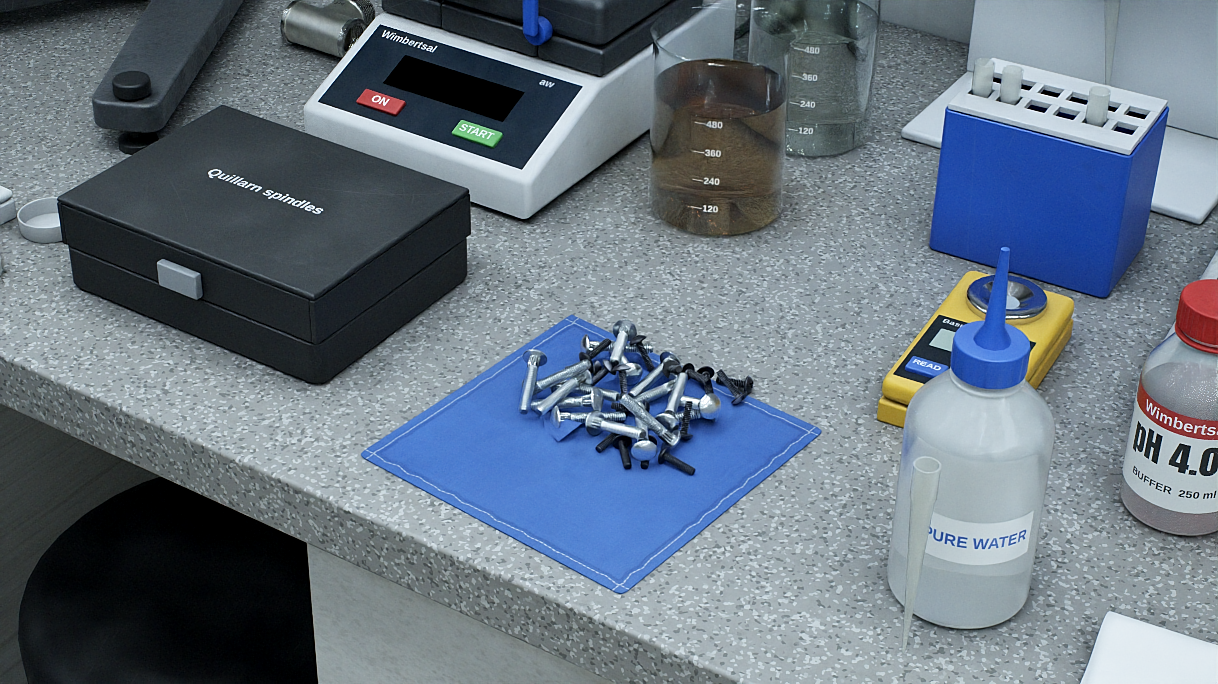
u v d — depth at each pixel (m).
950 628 1.033
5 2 1.566
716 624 1.033
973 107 1.277
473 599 1.083
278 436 1.158
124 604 1.567
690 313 1.271
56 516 1.963
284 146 1.307
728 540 1.088
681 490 1.122
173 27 1.505
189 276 1.204
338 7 1.558
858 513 1.109
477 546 1.081
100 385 1.197
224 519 1.654
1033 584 1.062
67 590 1.579
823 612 1.042
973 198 1.302
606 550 1.078
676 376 1.187
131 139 1.429
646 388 1.191
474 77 1.400
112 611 1.560
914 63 1.566
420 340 1.241
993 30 1.510
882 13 1.631
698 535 1.091
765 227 1.359
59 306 1.266
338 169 1.283
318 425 1.167
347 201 1.250
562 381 1.187
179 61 1.459
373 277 1.206
